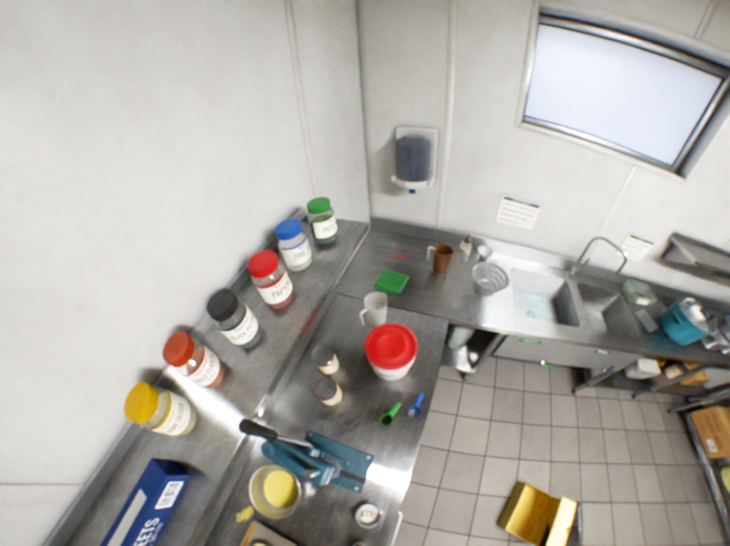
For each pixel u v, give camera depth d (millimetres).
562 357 1063
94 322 217
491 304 1173
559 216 1132
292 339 479
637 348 796
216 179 451
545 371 1613
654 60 412
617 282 1178
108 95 165
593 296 1236
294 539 425
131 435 250
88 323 206
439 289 1276
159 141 279
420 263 1435
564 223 1144
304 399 851
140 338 309
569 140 817
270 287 481
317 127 794
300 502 529
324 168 937
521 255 1414
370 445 710
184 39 229
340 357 1005
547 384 1520
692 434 700
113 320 252
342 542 430
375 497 555
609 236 1034
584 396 1348
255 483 526
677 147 569
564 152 876
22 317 113
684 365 940
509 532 766
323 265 651
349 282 1345
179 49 231
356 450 687
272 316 525
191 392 361
